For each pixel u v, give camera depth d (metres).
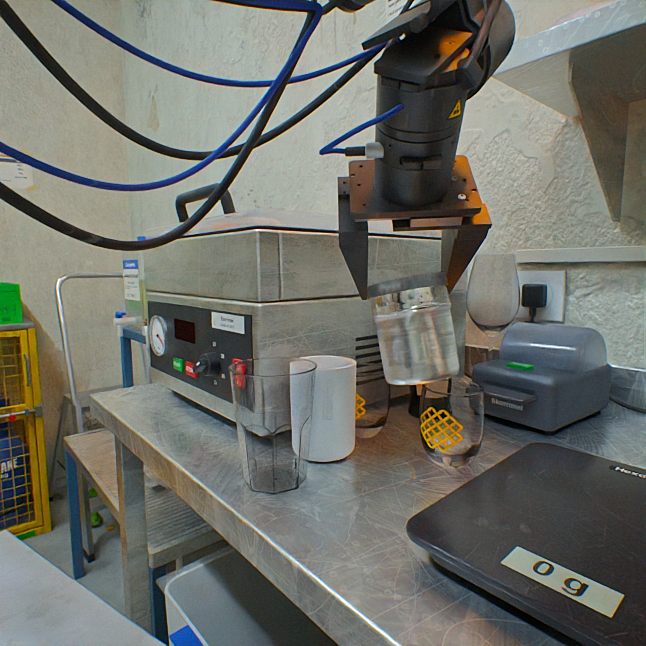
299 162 1.228
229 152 0.320
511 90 0.773
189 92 1.692
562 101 0.633
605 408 0.659
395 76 0.273
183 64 1.712
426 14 0.261
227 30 1.453
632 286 0.661
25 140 1.989
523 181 0.770
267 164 1.344
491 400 0.602
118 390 0.767
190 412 0.649
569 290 0.728
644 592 0.253
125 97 2.222
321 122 1.147
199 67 1.617
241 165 0.300
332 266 0.557
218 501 0.405
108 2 2.153
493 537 0.304
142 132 2.087
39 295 2.075
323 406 0.463
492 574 0.268
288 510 0.386
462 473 0.454
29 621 0.280
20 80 1.958
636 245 0.654
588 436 0.551
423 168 0.316
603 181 0.605
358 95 1.043
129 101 2.184
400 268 0.642
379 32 0.294
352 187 0.369
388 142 0.318
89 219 2.183
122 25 2.173
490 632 0.256
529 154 0.759
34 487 1.778
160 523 1.006
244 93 1.407
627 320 0.670
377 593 0.287
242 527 0.373
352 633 0.275
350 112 1.067
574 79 0.519
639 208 0.647
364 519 0.371
